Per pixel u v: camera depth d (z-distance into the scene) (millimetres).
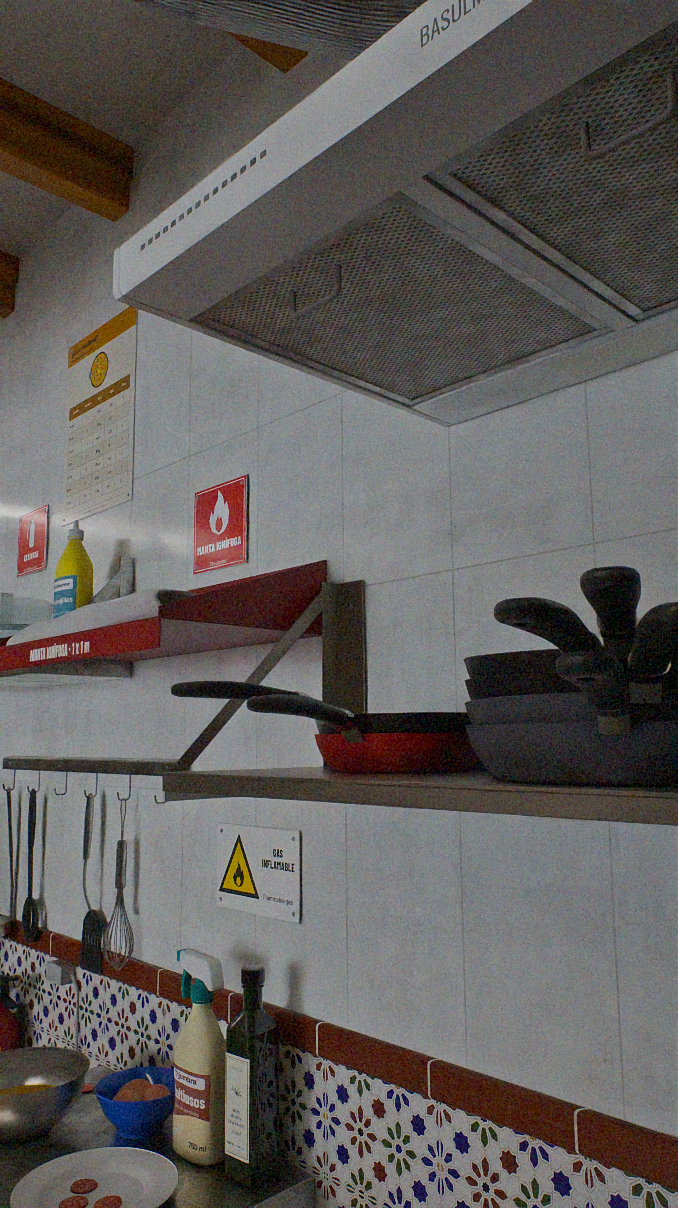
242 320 847
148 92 1708
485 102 554
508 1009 985
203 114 1669
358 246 722
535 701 659
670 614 439
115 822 1638
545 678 657
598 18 490
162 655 1531
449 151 600
